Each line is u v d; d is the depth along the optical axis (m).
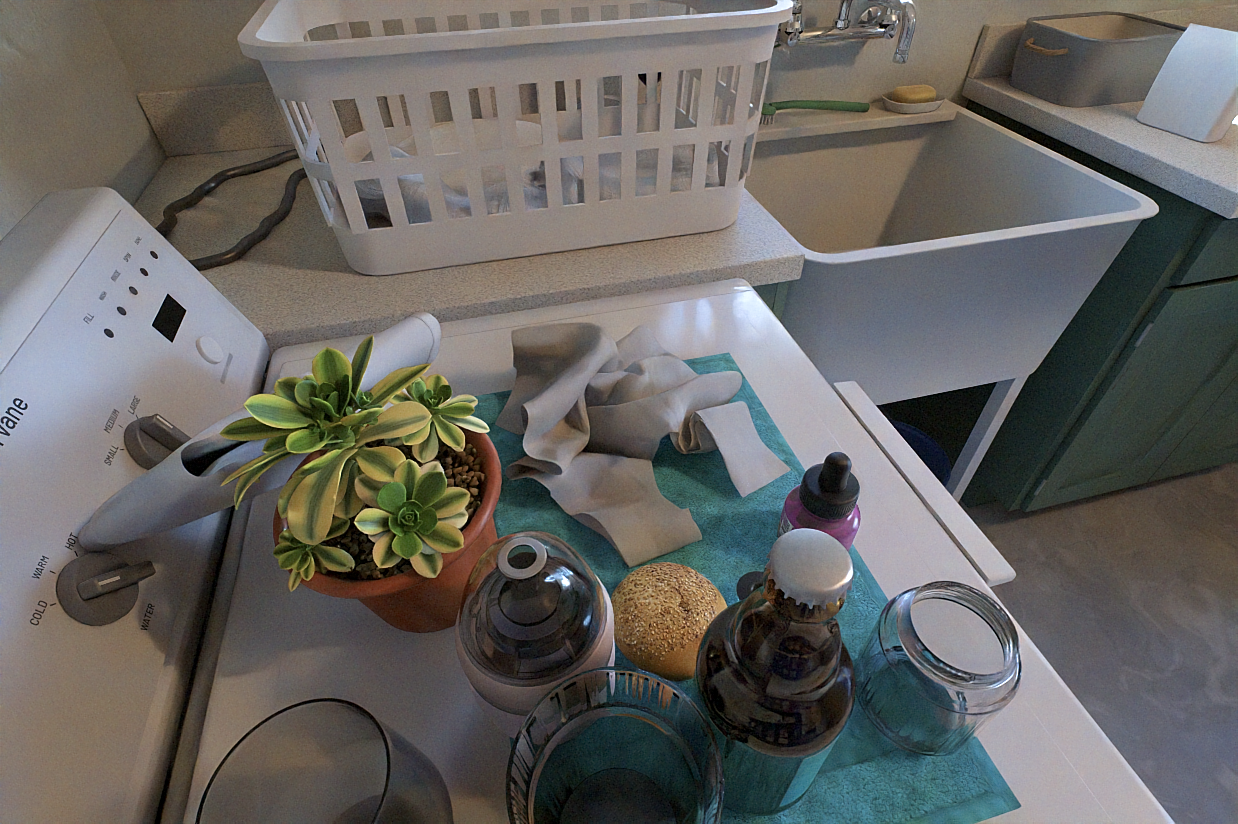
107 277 0.481
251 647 0.402
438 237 0.760
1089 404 1.287
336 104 1.092
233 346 0.594
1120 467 1.485
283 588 0.433
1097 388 1.264
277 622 0.414
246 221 0.898
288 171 1.030
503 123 0.687
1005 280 0.988
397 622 0.387
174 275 0.557
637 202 0.795
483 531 0.372
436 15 0.913
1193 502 1.661
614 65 0.674
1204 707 1.276
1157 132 1.116
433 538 0.320
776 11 0.669
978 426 1.350
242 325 0.623
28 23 0.780
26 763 0.297
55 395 0.395
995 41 1.320
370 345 0.320
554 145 0.718
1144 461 1.495
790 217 1.436
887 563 0.441
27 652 0.318
